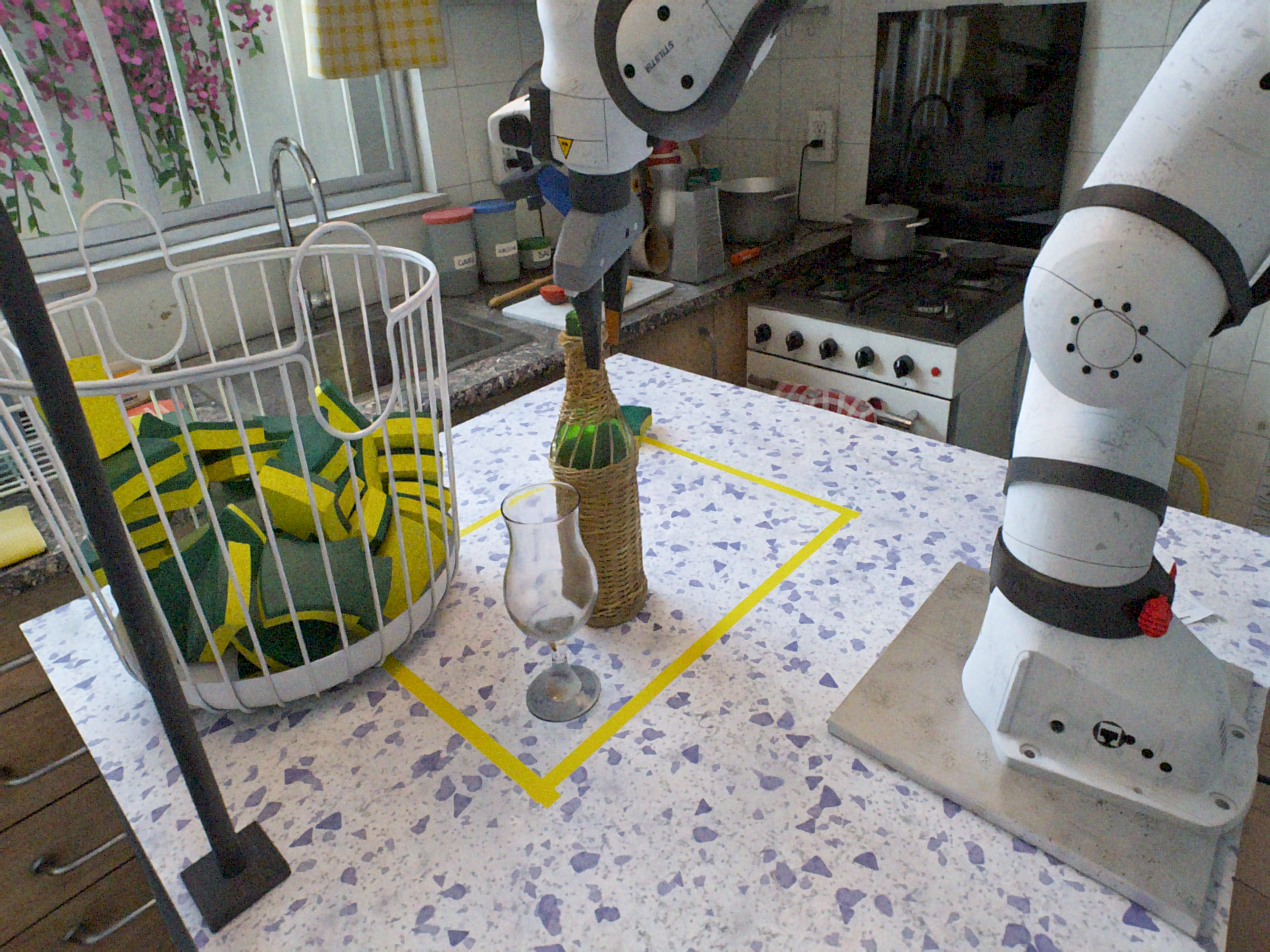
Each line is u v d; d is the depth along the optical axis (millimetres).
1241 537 884
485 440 1228
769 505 1008
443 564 909
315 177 1421
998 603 642
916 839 584
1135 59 1643
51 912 1086
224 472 829
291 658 709
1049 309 462
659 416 1268
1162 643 579
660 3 446
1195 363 1742
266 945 539
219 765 684
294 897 570
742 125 2399
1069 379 468
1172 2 1572
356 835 616
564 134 592
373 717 727
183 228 1557
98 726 733
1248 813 1610
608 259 657
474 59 1874
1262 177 429
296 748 698
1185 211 429
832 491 1030
